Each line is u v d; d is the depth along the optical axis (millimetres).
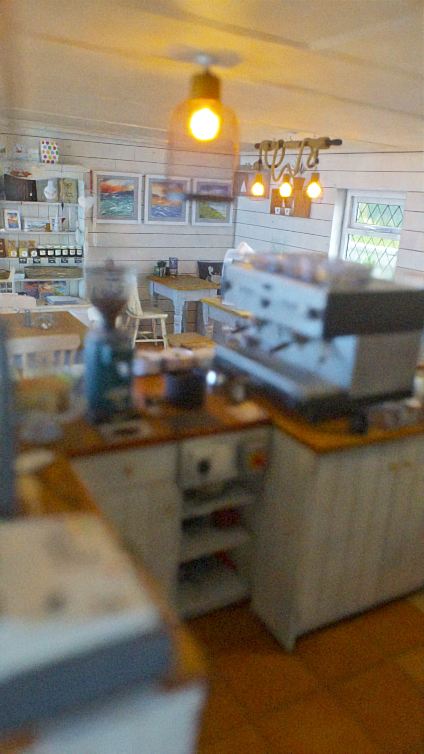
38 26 2037
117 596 1054
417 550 2581
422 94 2597
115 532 1475
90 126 5364
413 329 2291
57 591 1032
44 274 5917
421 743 1999
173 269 6604
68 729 935
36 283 6110
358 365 2206
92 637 984
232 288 2571
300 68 2311
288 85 2667
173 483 2175
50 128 5729
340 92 2720
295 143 4334
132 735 1063
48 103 4036
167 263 6795
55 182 5912
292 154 6003
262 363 2476
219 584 2549
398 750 1967
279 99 3053
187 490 2401
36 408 1954
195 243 6893
